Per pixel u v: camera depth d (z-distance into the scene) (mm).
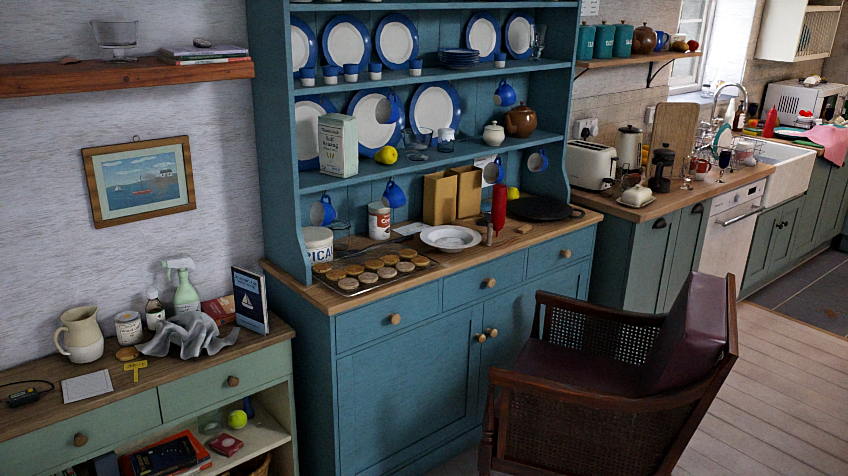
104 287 1964
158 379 1812
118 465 2034
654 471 1951
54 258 1847
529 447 2086
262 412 2336
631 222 2751
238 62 1781
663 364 1889
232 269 2027
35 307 1854
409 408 2372
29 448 1650
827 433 2823
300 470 2432
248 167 2151
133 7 1780
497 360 2641
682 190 3025
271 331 2062
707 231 3232
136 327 1960
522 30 2730
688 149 3140
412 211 2655
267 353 2045
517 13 2678
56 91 1517
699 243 3195
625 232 2785
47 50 1681
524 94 2878
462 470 2557
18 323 1838
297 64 2095
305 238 2197
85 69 1581
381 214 2411
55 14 1668
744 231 3539
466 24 2535
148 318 2011
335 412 2120
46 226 1808
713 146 3367
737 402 3015
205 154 2042
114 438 1794
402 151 2476
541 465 2090
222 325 2090
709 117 4103
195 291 2086
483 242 2455
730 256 3519
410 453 2445
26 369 1837
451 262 2277
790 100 4365
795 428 2849
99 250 1921
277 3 1812
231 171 2116
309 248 2186
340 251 2319
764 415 2929
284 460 2329
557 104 2783
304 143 2208
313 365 2150
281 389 2196
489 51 2622
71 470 1825
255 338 2021
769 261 3913
